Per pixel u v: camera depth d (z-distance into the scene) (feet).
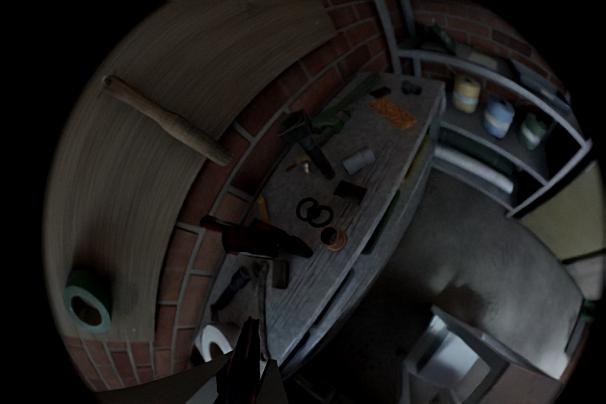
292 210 1.028
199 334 1.219
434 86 0.804
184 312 1.087
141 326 0.631
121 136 0.257
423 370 1.669
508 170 1.836
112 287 0.409
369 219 0.813
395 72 1.490
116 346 0.408
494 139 1.393
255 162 1.082
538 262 1.601
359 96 1.025
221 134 0.710
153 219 0.599
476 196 2.710
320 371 3.231
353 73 1.188
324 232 0.806
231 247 0.668
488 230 2.465
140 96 0.203
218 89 0.530
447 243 2.858
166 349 0.960
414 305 2.867
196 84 0.423
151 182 0.514
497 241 2.317
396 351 2.740
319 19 0.500
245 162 1.023
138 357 0.629
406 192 1.548
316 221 0.936
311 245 0.913
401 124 0.803
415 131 0.807
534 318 1.326
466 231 2.711
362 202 0.849
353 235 0.828
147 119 0.334
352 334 3.217
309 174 1.045
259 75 0.631
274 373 0.206
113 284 0.417
